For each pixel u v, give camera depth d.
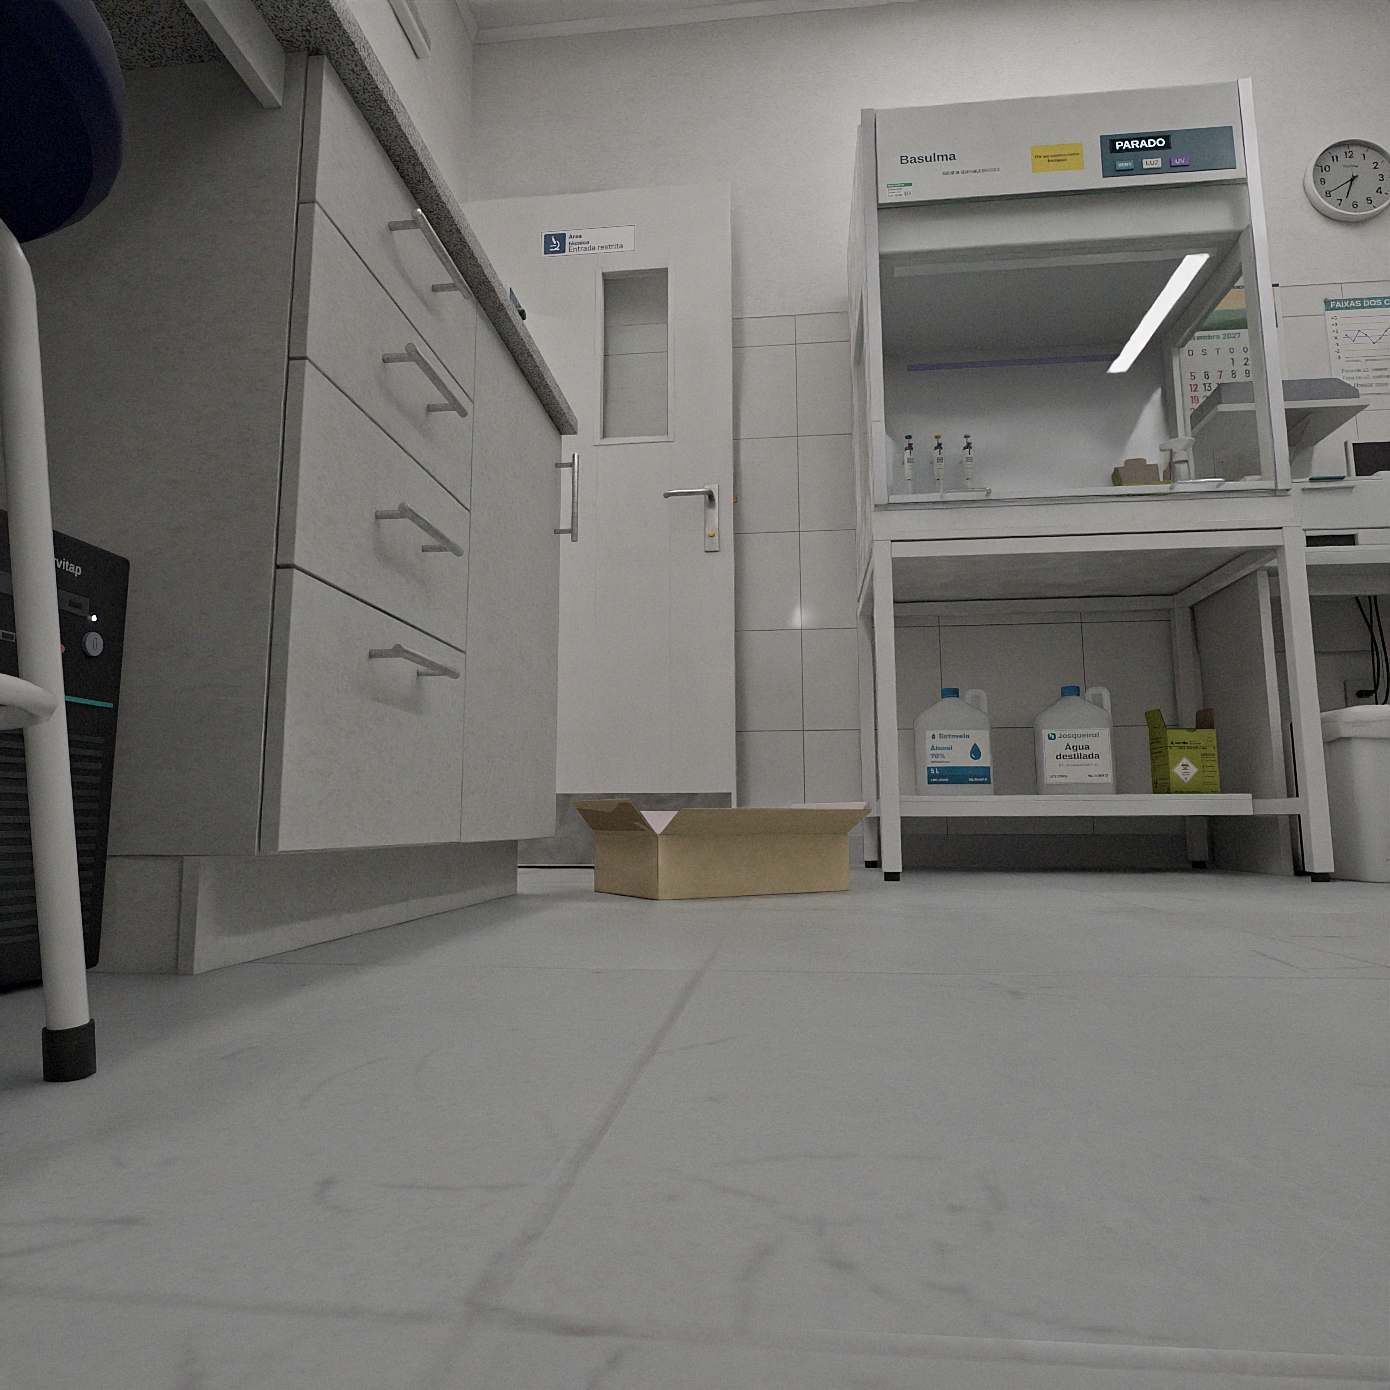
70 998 0.480
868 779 2.717
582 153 3.167
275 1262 0.280
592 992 0.728
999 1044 0.554
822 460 2.924
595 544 2.811
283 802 0.826
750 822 1.656
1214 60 2.958
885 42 3.096
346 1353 0.231
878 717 2.126
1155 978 0.783
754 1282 0.268
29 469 0.483
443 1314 0.251
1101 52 3.005
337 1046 0.552
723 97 3.136
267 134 0.917
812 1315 0.249
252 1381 0.220
